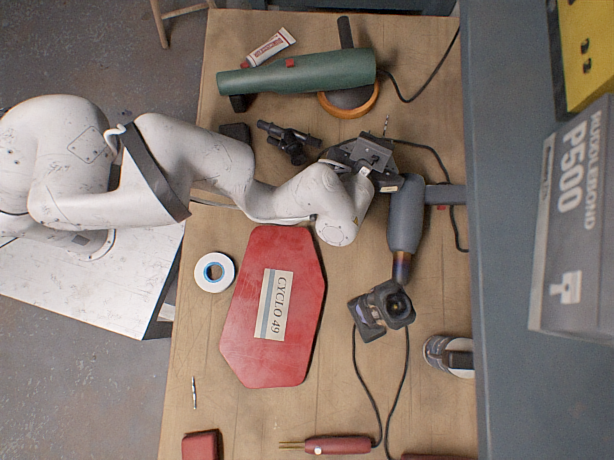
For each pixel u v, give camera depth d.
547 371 0.286
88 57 2.002
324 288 0.834
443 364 0.643
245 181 0.576
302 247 0.852
